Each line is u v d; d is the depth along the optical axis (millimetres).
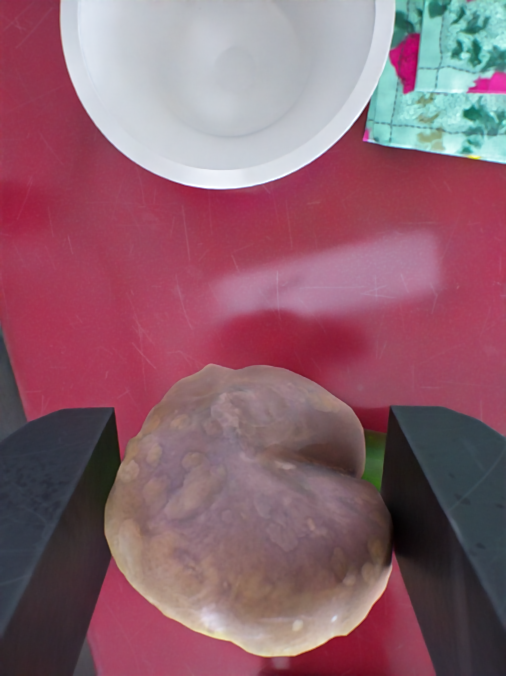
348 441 102
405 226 245
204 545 79
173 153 206
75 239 261
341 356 255
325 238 249
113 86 207
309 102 210
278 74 236
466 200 241
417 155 241
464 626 64
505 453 82
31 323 269
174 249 257
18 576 61
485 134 229
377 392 256
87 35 203
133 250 259
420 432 88
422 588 79
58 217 261
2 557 63
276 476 87
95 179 257
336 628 81
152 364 265
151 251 258
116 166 255
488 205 241
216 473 85
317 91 209
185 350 263
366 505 91
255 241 253
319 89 209
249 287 256
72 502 75
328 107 201
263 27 234
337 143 244
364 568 83
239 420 92
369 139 238
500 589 58
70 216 260
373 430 258
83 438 88
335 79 203
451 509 70
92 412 96
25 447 86
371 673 274
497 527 67
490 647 57
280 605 76
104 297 263
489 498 72
